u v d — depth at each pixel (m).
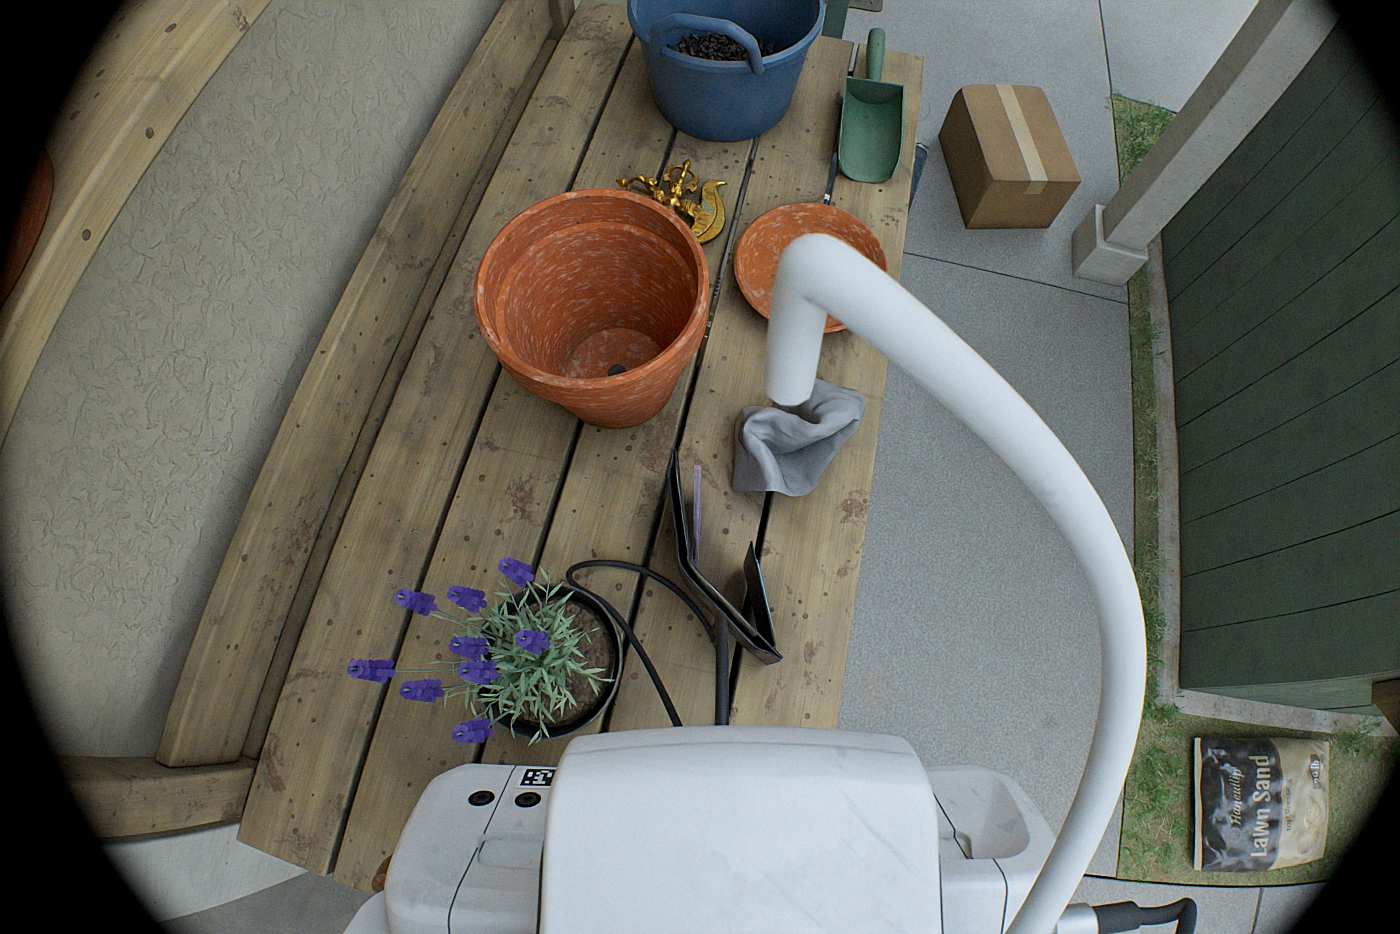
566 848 0.095
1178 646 1.406
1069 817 0.118
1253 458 1.291
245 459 0.552
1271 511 1.206
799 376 0.087
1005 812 0.187
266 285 0.535
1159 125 2.005
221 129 0.444
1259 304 1.346
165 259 0.425
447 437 0.625
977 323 1.689
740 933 0.092
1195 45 2.175
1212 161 1.315
